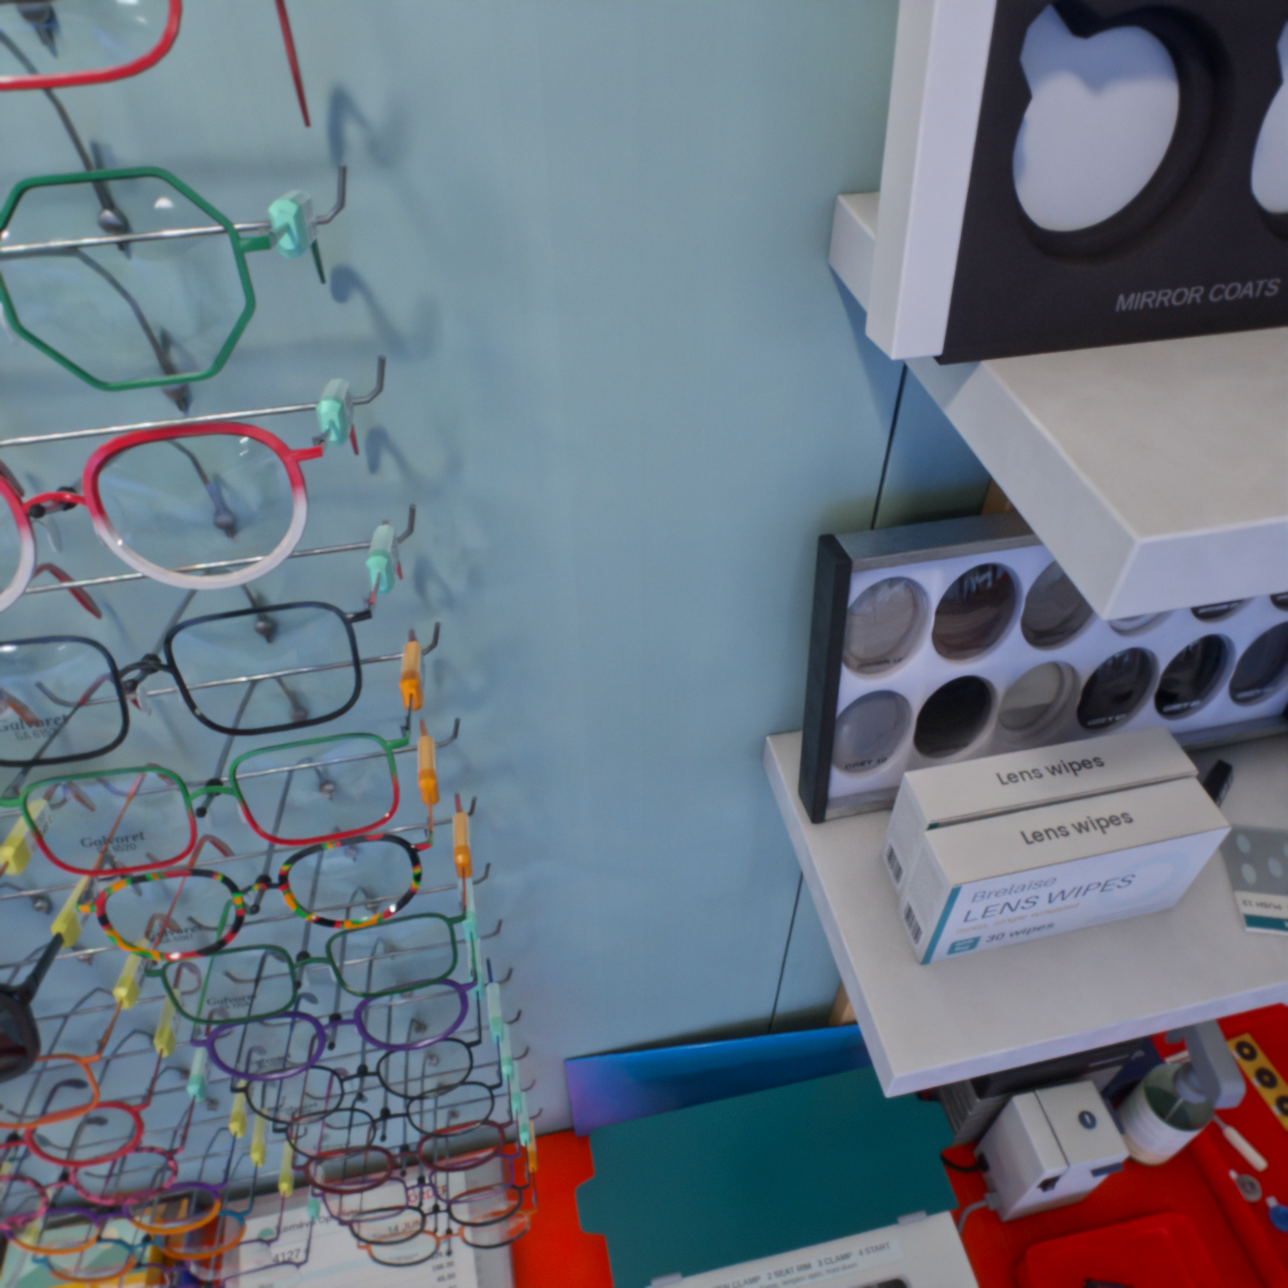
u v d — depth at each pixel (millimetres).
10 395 371
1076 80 269
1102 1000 499
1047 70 266
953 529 484
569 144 352
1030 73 265
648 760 614
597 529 478
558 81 337
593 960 779
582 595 506
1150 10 255
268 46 312
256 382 389
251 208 344
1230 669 586
